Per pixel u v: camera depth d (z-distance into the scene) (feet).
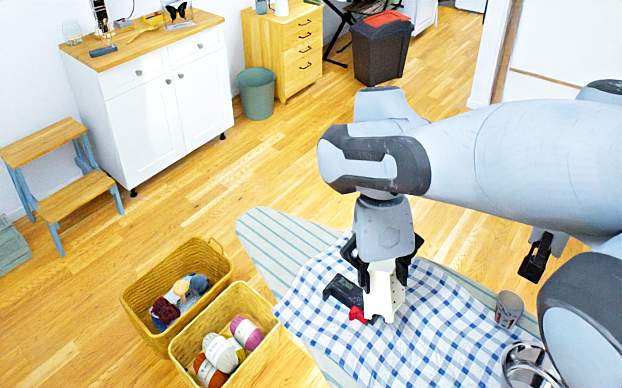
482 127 1.265
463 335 2.693
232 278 5.778
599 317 0.747
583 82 6.361
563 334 0.806
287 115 9.897
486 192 1.227
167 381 5.121
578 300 0.787
